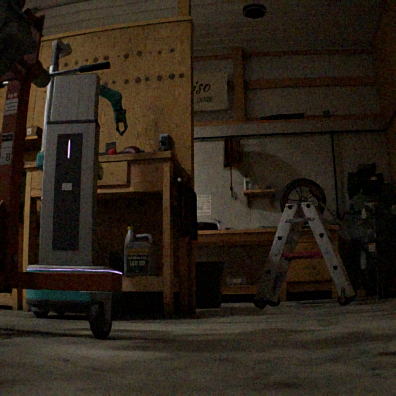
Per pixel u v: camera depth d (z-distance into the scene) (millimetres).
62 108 2255
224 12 5986
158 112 3312
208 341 1180
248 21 6187
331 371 651
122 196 3084
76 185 2165
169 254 2570
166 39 3419
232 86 7019
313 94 6832
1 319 1774
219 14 6014
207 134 6762
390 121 5948
